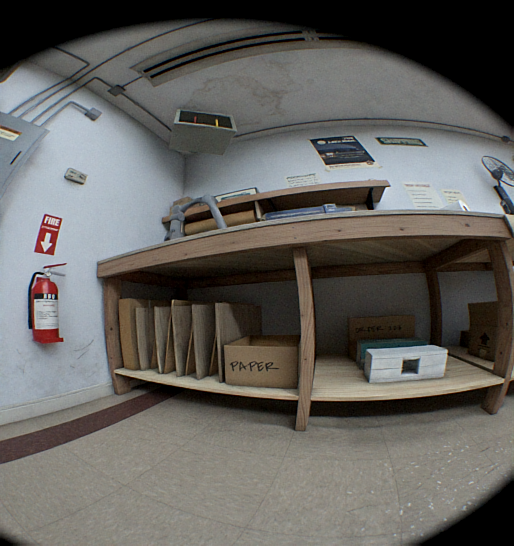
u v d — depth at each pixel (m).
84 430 0.547
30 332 0.664
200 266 1.174
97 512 0.162
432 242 0.598
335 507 0.173
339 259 1.020
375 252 0.843
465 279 0.789
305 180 1.273
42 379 0.665
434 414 0.421
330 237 0.525
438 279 0.893
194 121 0.885
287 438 0.531
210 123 0.932
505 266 0.277
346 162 1.112
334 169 1.164
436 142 0.651
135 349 0.984
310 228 0.550
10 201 0.533
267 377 0.693
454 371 0.467
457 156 0.591
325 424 0.585
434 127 0.568
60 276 0.808
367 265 1.083
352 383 0.622
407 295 0.997
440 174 0.754
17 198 0.558
